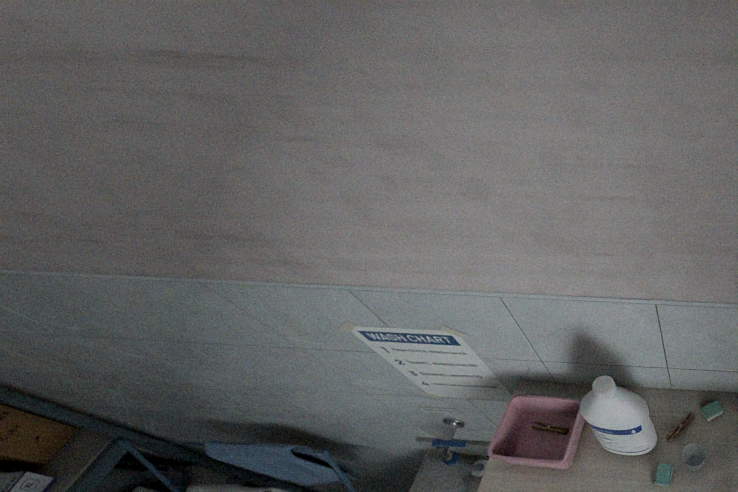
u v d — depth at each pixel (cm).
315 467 120.7
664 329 69.9
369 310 71.0
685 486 76.1
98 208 55.8
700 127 41.4
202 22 36.6
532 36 35.8
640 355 77.2
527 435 81.3
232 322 77.1
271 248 60.0
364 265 61.7
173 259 63.5
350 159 47.0
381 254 59.5
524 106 40.8
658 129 41.8
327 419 115.9
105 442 130.2
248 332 79.7
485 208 51.5
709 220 50.7
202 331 80.5
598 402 64.6
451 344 78.3
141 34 37.7
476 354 80.9
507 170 46.8
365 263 61.3
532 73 38.2
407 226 54.8
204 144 46.6
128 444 117.6
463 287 64.4
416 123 43.0
